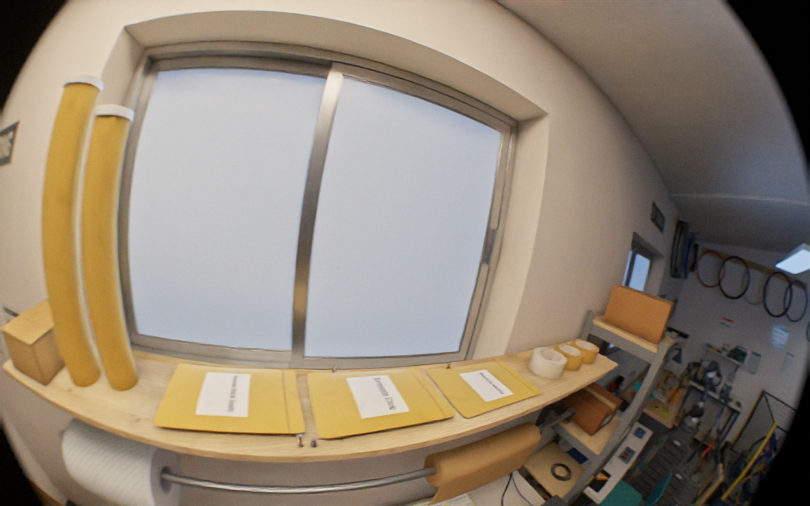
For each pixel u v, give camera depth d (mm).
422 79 588
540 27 504
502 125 711
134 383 270
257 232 587
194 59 386
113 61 196
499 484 924
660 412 1266
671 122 598
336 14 359
